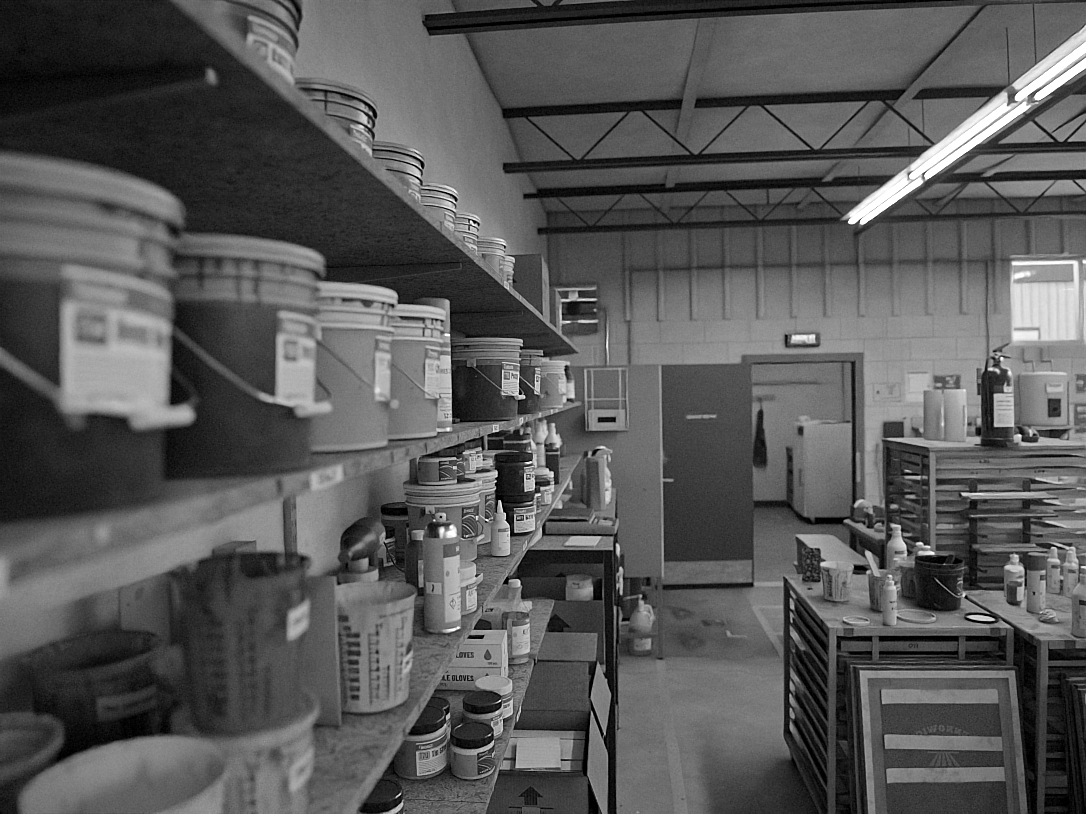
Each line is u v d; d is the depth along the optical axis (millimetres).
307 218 1077
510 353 1826
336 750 881
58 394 388
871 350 6783
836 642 2920
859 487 6805
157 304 477
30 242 402
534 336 3281
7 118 590
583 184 6063
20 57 542
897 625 2830
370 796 1359
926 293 6717
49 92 583
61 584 900
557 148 5031
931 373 6732
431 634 1311
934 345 6725
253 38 803
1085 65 2822
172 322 605
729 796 3313
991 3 2534
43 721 640
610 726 3052
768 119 4595
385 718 970
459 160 3241
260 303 632
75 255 414
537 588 3551
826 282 6793
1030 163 5494
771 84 4084
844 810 3167
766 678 4681
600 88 4055
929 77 3903
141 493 467
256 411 635
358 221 1103
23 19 487
